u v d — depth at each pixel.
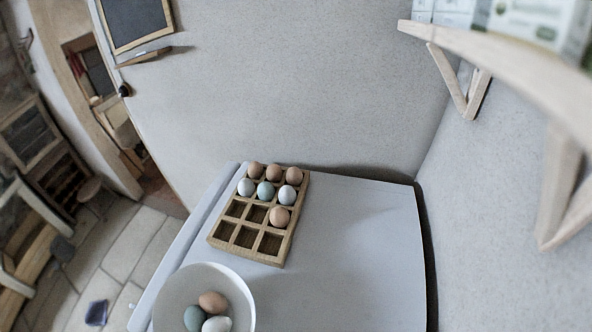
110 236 1.302
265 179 0.493
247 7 0.349
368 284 0.320
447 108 0.373
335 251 0.377
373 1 0.284
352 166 0.595
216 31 0.403
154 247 1.254
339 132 0.525
